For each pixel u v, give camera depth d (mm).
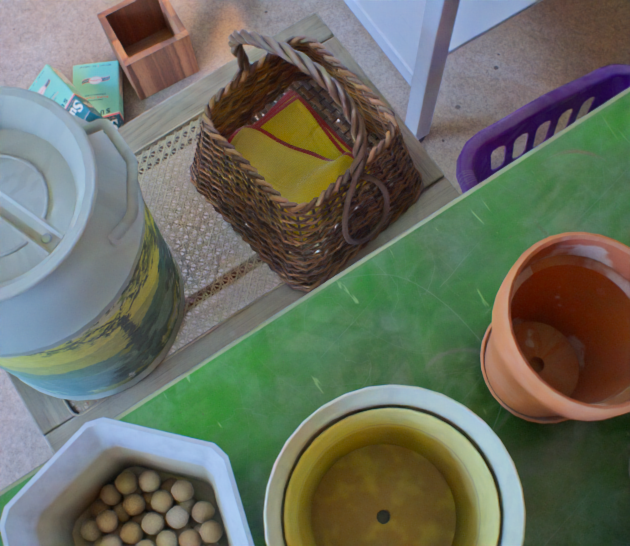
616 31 1696
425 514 717
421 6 1455
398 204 1098
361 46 1693
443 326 778
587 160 821
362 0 1460
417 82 1426
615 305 697
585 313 727
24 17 1729
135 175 785
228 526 651
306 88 1163
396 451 732
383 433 694
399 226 1110
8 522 631
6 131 797
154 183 1136
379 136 1109
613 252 668
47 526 672
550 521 729
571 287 712
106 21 1567
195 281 1098
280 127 1136
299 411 759
